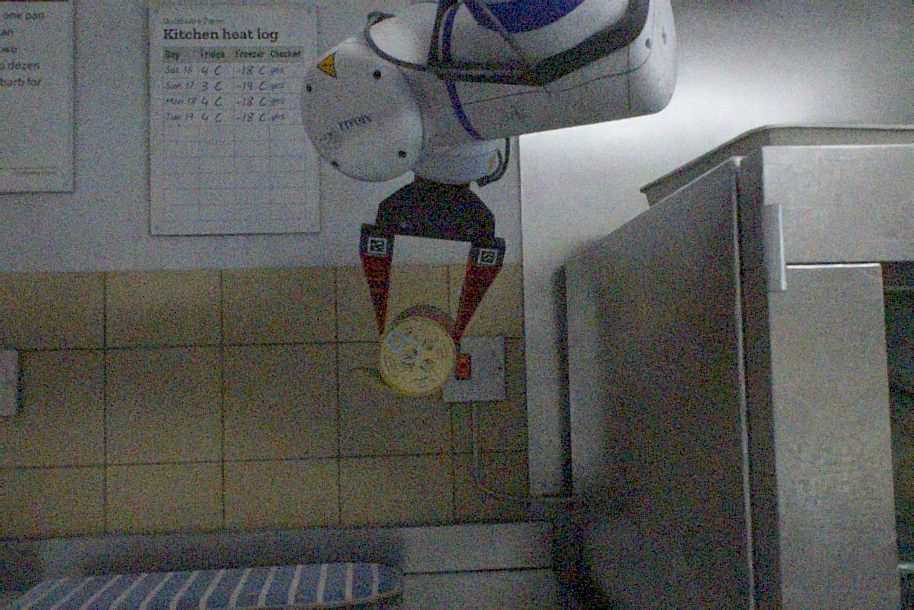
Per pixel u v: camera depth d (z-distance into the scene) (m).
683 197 0.647
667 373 0.698
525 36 0.530
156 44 1.169
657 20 0.572
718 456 0.586
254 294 1.161
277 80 1.176
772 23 1.228
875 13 1.238
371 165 0.626
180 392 1.148
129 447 1.139
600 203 1.197
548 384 1.177
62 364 1.140
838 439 0.505
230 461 1.146
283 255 1.169
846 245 0.512
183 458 1.143
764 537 0.520
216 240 1.165
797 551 0.499
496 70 0.554
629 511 0.830
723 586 0.582
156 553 1.118
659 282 0.714
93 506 1.132
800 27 1.230
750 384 0.536
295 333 1.161
